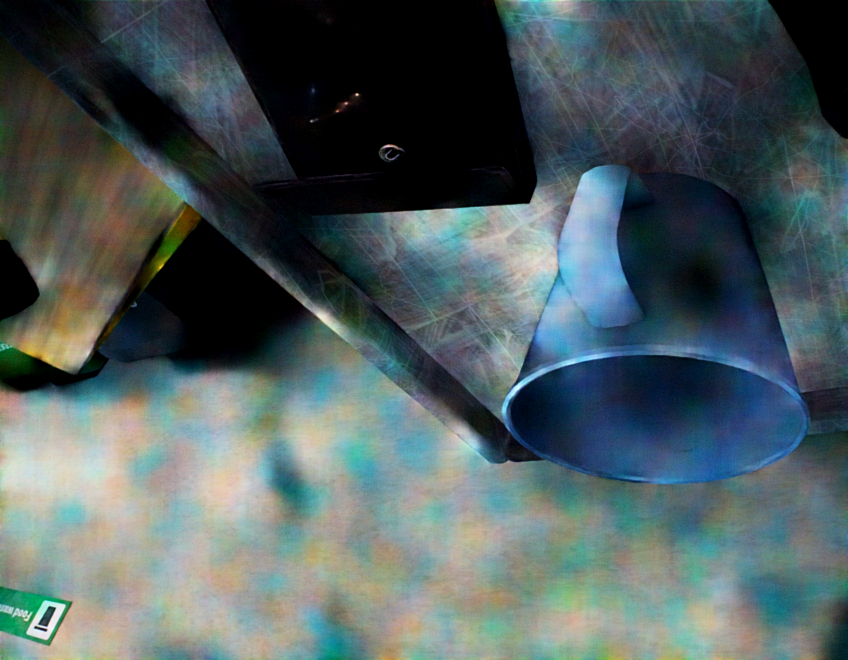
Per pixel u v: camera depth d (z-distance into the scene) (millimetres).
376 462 693
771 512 449
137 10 198
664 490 508
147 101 223
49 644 719
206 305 857
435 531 588
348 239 273
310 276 273
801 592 396
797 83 178
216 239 888
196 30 202
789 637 378
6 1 181
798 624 381
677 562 457
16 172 406
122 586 739
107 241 450
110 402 1133
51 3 195
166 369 1113
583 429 208
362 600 566
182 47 208
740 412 195
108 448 1011
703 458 196
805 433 162
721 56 177
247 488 765
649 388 219
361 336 293
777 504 451
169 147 227
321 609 580
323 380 854
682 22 171
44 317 557
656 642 419
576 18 177
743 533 448
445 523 590
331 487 698
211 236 882
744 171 209
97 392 1196
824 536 416
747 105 189
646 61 184
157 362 1154
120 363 1240
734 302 164
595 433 208
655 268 172
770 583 411
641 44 180
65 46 198
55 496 985
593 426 209
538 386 200
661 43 178
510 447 360
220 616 630
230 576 667
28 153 390
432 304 297
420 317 307
